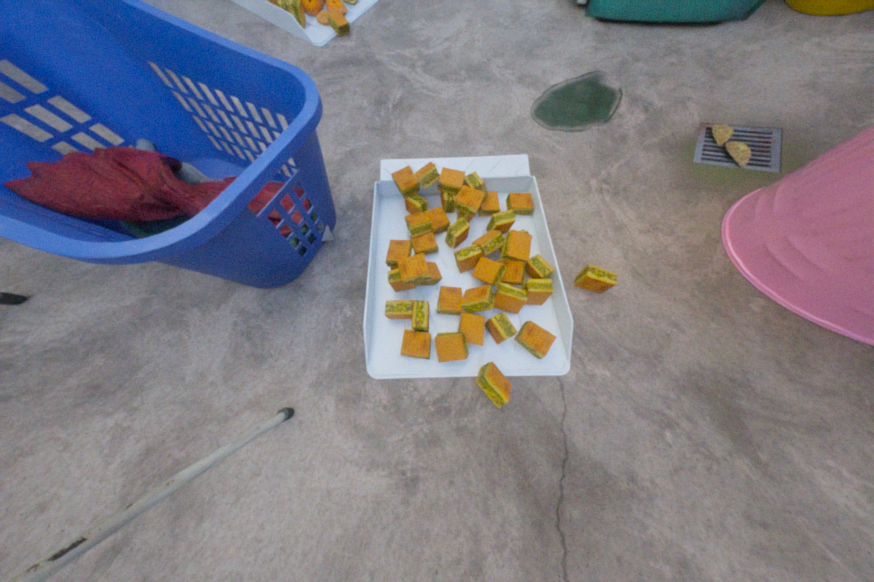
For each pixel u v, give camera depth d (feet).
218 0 3.335
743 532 1.325
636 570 1.260
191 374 1.601
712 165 2.230
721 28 2.924
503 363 1.588
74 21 1.746
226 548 1.297
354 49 3.050
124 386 1.588
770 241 1.716
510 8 3.322
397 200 2.142
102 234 1.437
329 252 1.948
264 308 1.766
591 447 1.423
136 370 1.621
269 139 2.459
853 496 1.398
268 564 1.269
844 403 1.541
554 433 1.446
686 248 1.922
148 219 1.770
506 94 2.706
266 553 1.282
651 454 1.418
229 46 1.438
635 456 1.413
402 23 3.252
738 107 2.478
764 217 1.767
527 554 1.264
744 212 1.905
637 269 1.859
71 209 1.691
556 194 2.157
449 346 1.472
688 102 2.542
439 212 1.947
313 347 1.651
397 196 2.160
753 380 1.571
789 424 1.494
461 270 1.796
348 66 2.926
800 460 1.437
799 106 2.435
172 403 1.541
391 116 2.597
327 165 2.327
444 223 1.908
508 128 2.501
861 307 1.556
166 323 1.734
